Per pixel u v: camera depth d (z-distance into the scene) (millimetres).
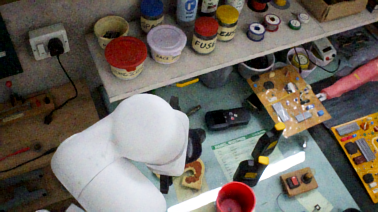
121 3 1045
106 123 395
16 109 1113
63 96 1174
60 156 389
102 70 998
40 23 973
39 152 1052
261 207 1078
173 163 519
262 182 1127
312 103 1216
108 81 978
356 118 1278
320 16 1171
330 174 1156
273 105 1186
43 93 1152
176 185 1102
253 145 1201
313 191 1117
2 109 1109
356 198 1110
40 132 1091
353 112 1292
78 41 1088
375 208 1092
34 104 1129
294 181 1080
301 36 1136
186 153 663
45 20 973
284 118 1159
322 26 1174
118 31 1083
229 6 1049
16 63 1037
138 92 980
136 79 988
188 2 1037
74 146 388
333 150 1209
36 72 1109
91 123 1124
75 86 1201
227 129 1231
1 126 1091
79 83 1209
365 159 1161
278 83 1256
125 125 388
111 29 1079
